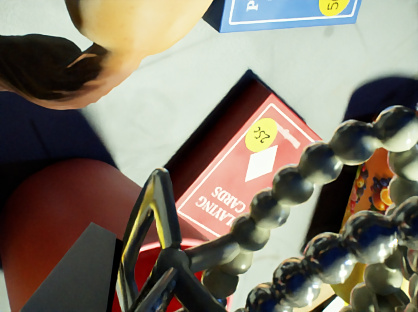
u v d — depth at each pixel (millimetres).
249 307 120
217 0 382
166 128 427
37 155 393
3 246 382
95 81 255
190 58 409
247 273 537
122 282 154
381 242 109
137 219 155
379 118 130
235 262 146
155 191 148
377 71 492
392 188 137
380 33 475
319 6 410
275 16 398
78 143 402
